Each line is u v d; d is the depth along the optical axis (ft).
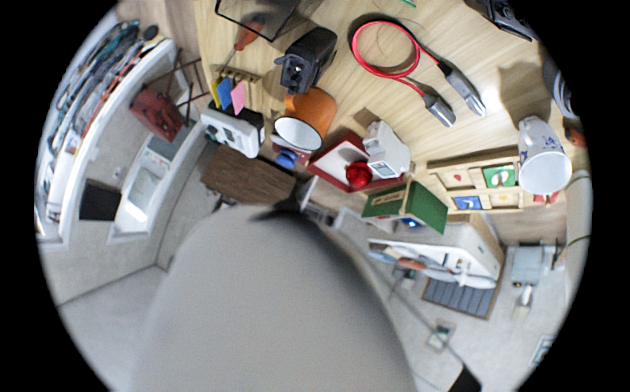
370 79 0.634
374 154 0.901
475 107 0.402
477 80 0.338
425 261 7.054
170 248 7.991
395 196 1.407
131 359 1.365
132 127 3.045
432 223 1.204
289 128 0.984
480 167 0.660
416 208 1.170
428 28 0.285
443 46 0.315
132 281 4.530
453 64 0.354
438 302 7.794
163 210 7.212
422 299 9.003
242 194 8.258
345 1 0.312
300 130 1.022
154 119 2.823
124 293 3.490
